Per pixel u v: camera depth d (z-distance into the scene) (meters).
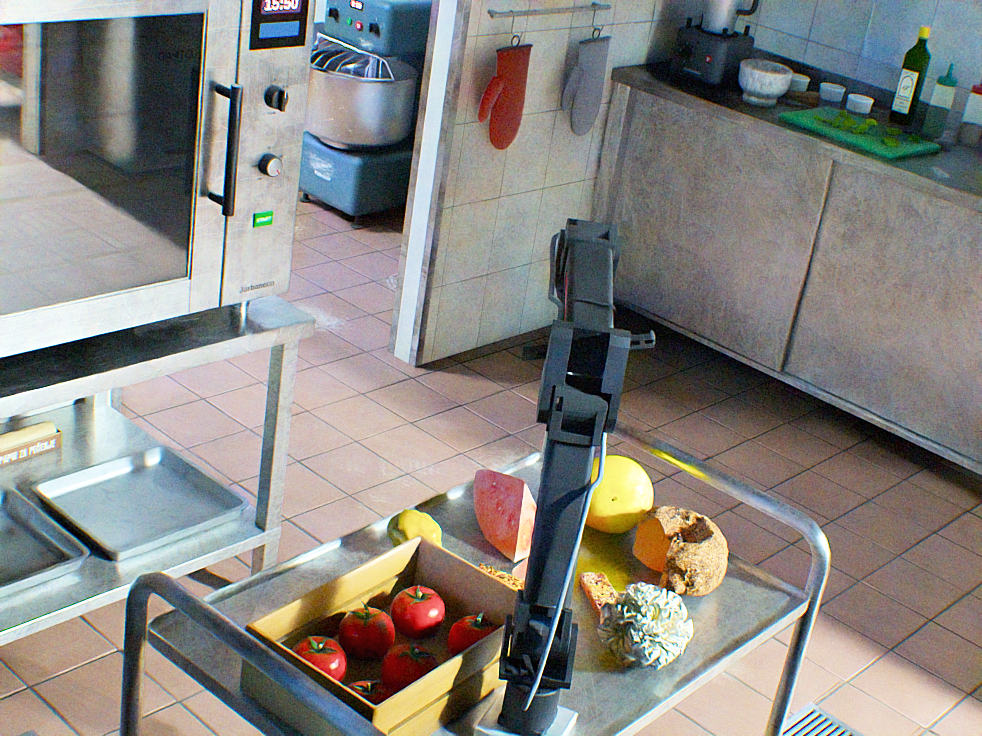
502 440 4.117
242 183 2.728
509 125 4.213
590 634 1.861
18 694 2.856
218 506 3.201
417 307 4.395
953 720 3.242
